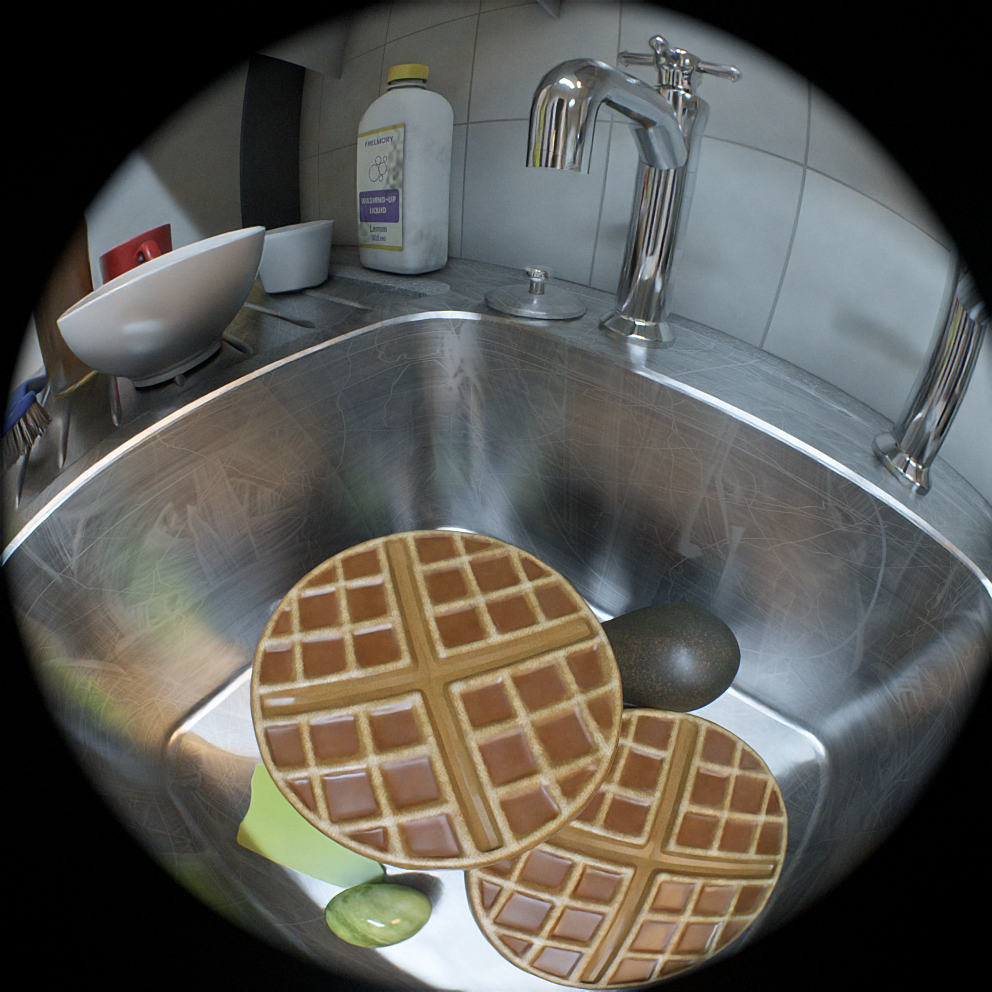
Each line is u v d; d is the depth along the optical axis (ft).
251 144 1.140
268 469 0.630
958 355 0.307
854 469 0.472
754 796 0.499
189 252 0.646
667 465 0.669
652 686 0.626
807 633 0.612
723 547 0.666
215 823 0.451
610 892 0.396
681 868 0.421
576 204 0.912
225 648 0.662
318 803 0.383
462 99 0.856
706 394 0.578
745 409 0.556
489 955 0.355
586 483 0.798
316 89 1.062
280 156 1.313
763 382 0.654
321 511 0.767
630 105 0.316
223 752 0.576
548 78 0.254
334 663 0.541
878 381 0.658
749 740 0.683
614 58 0.562
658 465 0.680
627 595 0.866
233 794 0.515
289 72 0.948
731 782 0.523
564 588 0.683
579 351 0.672
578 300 0.812
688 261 0.831
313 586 0.629
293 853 0.452
